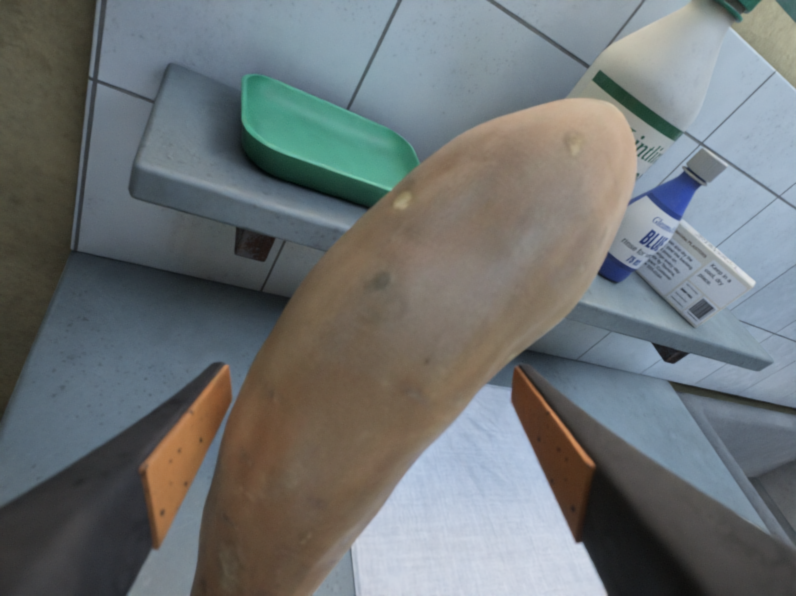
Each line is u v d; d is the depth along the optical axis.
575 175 0.106
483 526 0.392
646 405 0.676
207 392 0.109
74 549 0.063
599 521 0.081
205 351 0.373
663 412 0.688
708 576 0.059
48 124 0.315
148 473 0.081
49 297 0.422
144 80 0.291
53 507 0.068
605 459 0.084
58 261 0.396
